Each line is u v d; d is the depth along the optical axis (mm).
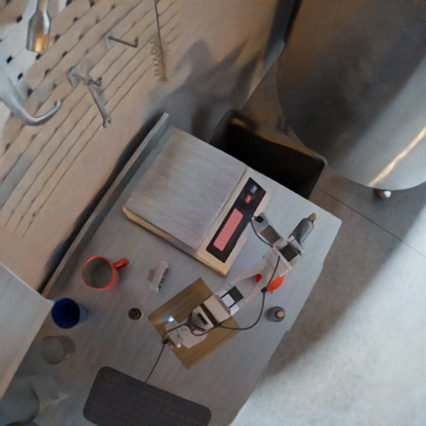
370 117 1222
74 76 504
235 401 856
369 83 1089
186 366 867
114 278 845
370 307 1792
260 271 689
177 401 848
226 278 936
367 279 1830
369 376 1698
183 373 871
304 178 1531
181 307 904
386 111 1140
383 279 1831
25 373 849
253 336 900
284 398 1667
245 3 1076
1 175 477
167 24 671
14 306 418
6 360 399
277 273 682
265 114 2051
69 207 816
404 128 1161
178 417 837
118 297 914
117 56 589
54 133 553
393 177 1531
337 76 1198
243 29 1231
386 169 1474
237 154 1672
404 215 1928
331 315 1778
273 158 1530
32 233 651
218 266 890
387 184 1618
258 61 1759
